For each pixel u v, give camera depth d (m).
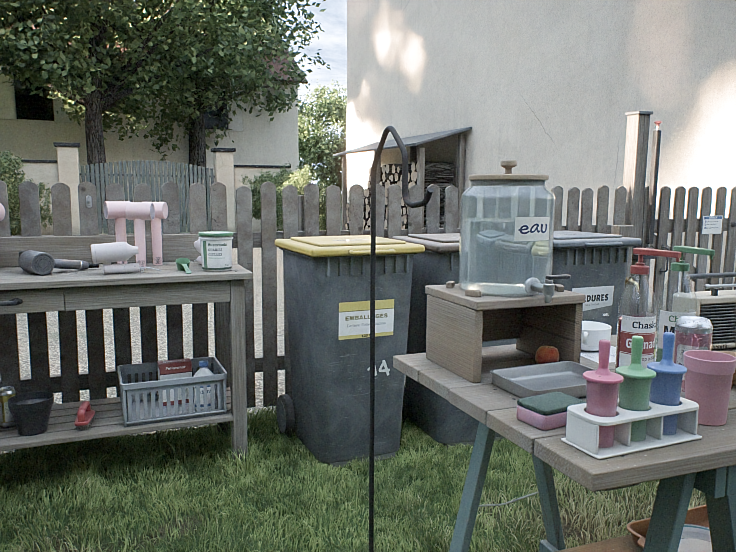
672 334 0.978
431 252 2.751
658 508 1.034
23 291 2.296
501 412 1.094
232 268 2.680
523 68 7.111
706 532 1.595
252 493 2.457
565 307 1.349
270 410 3.223
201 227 3.043
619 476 0.881
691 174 5.166
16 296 2.290
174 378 2.740
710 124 4.993
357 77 11.641
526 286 1.261
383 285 2.634
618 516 2.273
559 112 6.589
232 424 2.656
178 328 3.065
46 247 2.716
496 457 2.826
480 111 7.942
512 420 1.057
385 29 10.427
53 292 2.331
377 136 10.924
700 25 5.044
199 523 2.226
